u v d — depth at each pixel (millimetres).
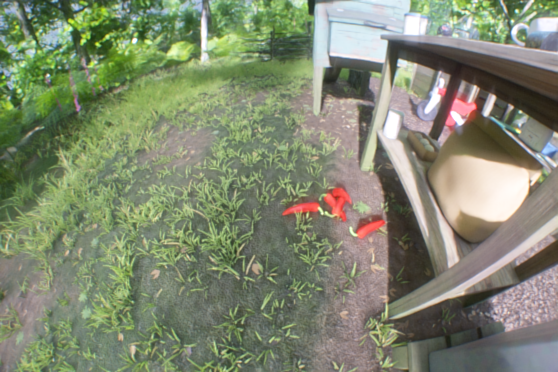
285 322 527
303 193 932
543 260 203
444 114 697
